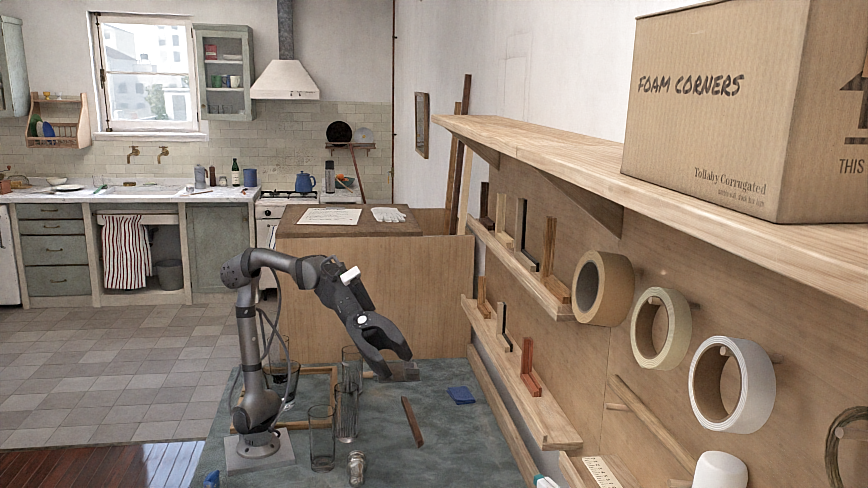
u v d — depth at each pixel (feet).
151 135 17.546
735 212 1.617
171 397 12.110
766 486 2.315
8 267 16.021
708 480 2.382
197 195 16.497
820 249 1.259
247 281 4.942
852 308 1.915
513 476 5.105
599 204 3.395
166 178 17.903
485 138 3.969
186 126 17.899
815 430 2.072
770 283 2.274
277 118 18.001
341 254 6.913
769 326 2.283
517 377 4.898
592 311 3.106
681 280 2.863
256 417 5.101
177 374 13.046
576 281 3.338
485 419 5.959
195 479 4.976
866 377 1.869
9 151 17.206
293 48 17.269
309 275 4.506
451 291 7.204
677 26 1.890
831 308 1.996
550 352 4.662
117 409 11.635
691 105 1.817
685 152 1.847
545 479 3.568
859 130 1.449
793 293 2.161
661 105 1.987
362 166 18.677
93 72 17.101
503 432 5.695
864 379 1.876
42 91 16.980
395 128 17.560
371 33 17.828
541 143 3.405
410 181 14.095
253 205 16.642
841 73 1.411
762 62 1.512
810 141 1.436
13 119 17.031
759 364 2.098
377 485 4.951
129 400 11.965
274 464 5.133
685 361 2.840
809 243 1.306
